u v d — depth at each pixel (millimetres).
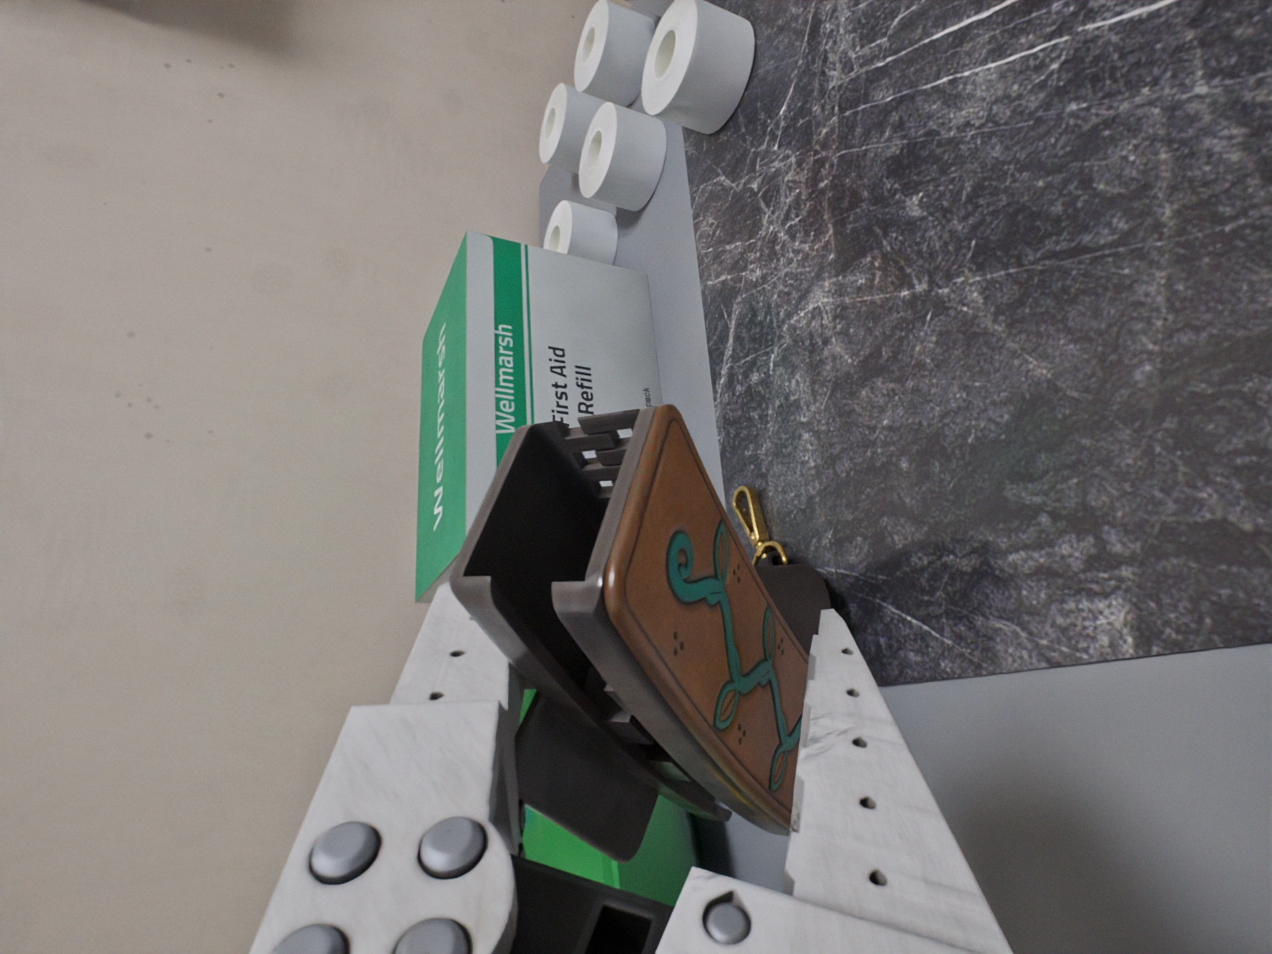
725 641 110
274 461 543
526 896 70
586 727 112
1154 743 188
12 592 445
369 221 650
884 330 288
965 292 255
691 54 381
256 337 568
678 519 98
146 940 419
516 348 420
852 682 104
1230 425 178
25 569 452
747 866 332
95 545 474
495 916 60
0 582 444
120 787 437
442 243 677
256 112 635
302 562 528
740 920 64
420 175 692
